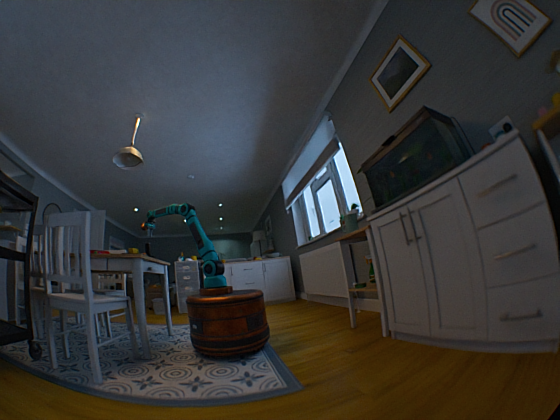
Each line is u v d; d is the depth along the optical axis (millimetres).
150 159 2820
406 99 1130
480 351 358
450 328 522
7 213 1580
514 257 317
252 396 598
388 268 967
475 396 188
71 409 232
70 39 809
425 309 679
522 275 273
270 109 2318
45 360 450
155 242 7232
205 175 3613
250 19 1223
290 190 3402
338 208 2475
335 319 1625
